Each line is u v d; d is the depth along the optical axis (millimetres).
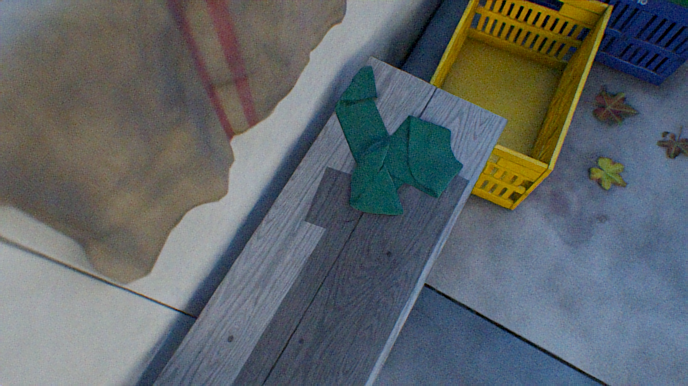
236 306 801
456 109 932
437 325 1221
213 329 789
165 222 578
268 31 541
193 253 762
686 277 1259
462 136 911
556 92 1407
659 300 1238
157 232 574
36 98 337
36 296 476
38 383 552
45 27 324
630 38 1367
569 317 1225
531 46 1525
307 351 775
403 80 957
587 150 1392
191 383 760
